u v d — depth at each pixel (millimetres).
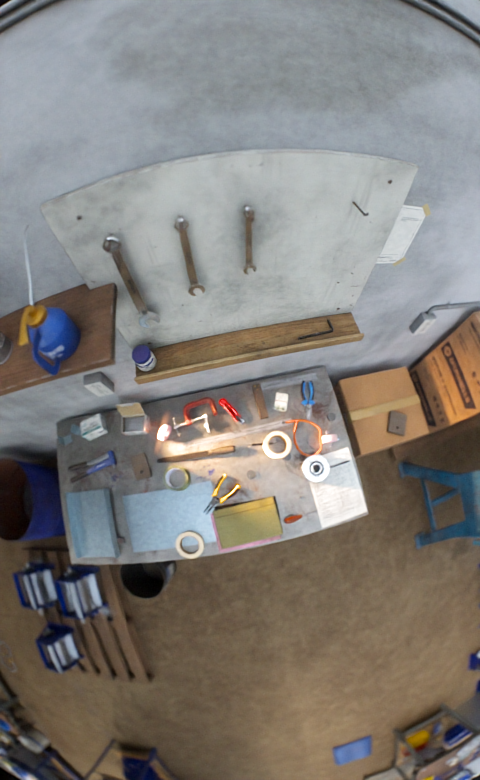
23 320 346
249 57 189
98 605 1350
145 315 618
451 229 560
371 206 463
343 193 430
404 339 1232
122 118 246
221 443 1165
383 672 1256
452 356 1201
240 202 426
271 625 1518
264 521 1030
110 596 1462
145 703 1151
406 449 1883
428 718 833
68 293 524
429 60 140
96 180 331
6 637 1216
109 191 338
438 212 505
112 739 823
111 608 1425
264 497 1083
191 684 1285
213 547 1008
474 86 152
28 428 1232
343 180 401
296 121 305
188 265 518
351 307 828
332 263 623
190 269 529
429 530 1726
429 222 539
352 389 1354
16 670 1038
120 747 769
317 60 193
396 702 1061
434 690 1036
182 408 1221
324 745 887
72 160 279
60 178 298
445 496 1593
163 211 408
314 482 1101
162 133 291
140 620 1508
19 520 1536
